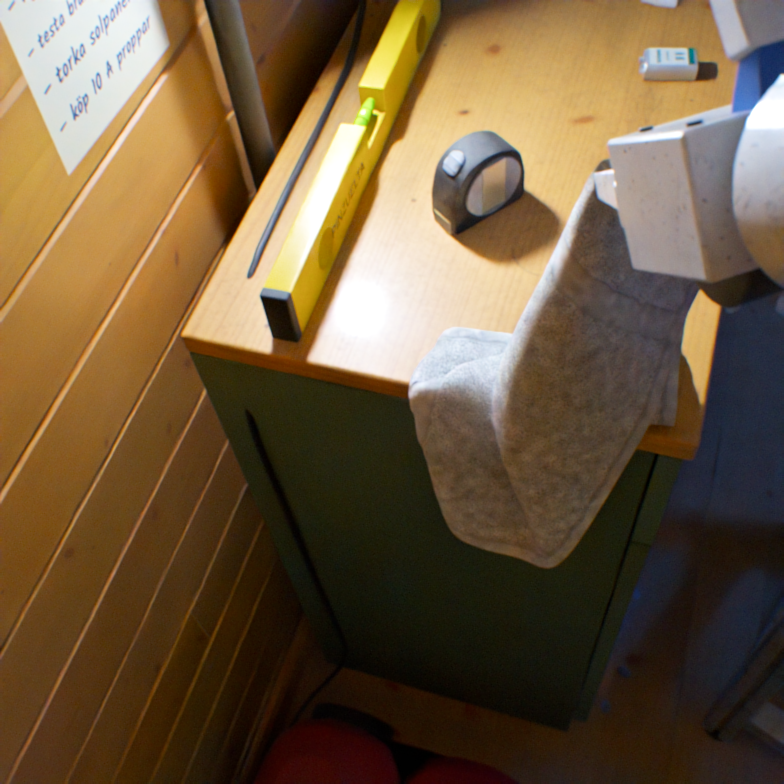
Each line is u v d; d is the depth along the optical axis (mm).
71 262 635
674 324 608
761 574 1425
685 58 825
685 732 1308
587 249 523
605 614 950
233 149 831
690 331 685
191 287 812
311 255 693
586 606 920
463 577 954
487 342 681
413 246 751
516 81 853
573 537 667
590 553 818
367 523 913
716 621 1391
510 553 721
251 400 772
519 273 728
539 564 704
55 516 684
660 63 824
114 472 753
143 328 747
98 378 699
